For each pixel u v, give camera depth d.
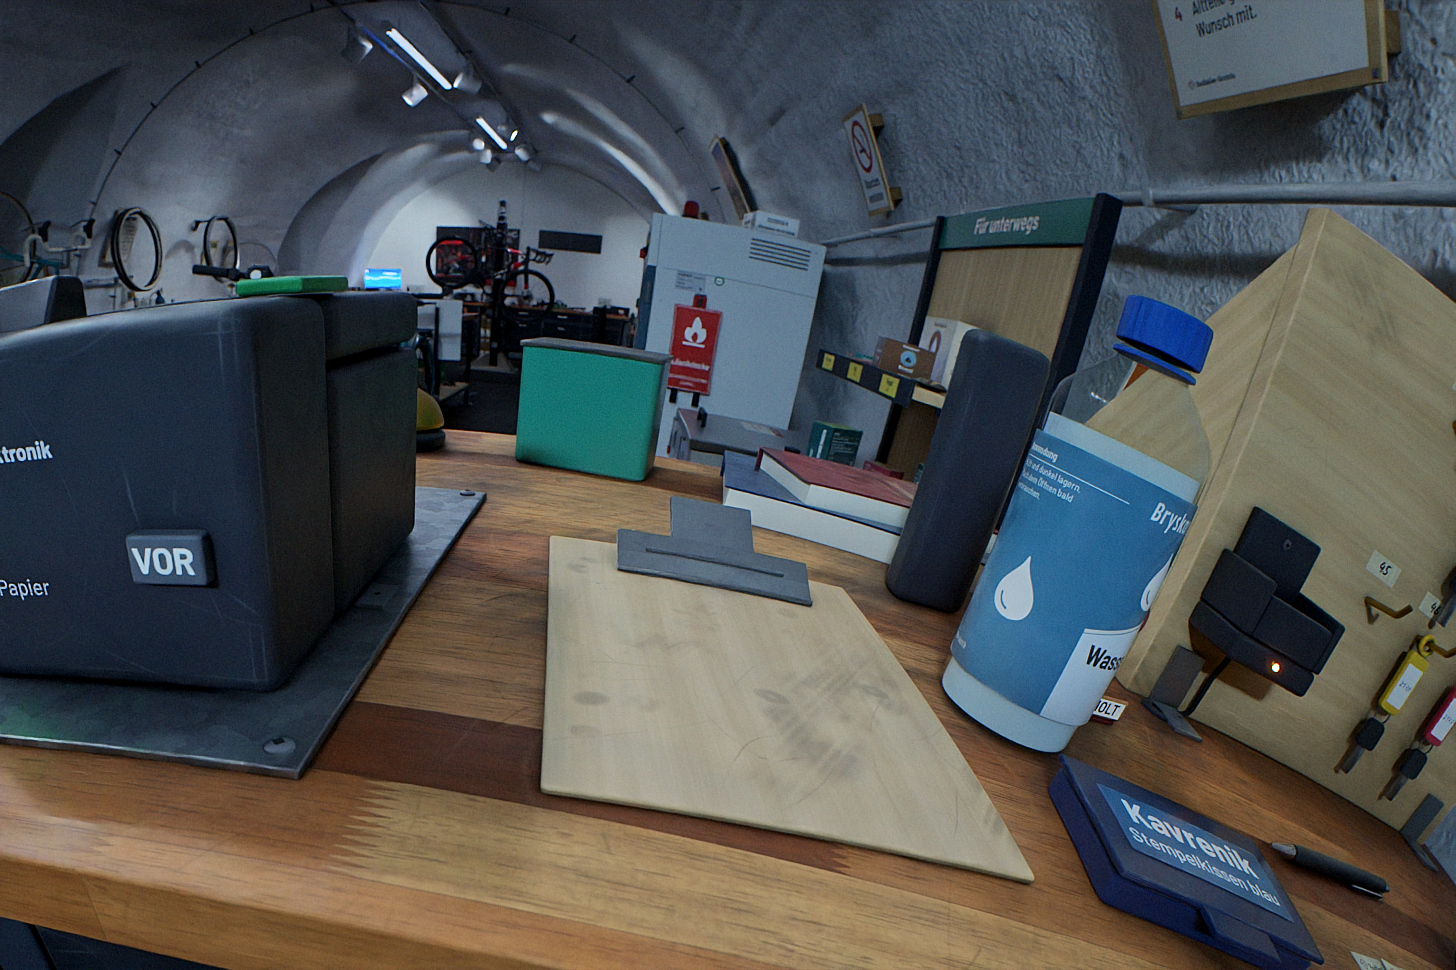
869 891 0.185
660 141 3.236
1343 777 0.259
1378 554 0.167
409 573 0.310
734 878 0.187
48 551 0.206
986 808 0.209
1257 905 0.165
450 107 4.650
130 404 0.165
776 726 0.232
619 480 0.463
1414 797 0.232
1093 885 0.189
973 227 0.695
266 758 0.212
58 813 0.204
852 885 0.186
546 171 7.088
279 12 2.383
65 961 0.279
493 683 0.250
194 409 0.164
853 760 0.221
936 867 0.193
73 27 1.871
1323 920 0.186
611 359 0.403
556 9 2.015
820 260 1.583
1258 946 0.152
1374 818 0.259
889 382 0.760
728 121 1.894
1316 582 0.202
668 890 0.183
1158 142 0.303
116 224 3.754
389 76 3.696
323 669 0.248
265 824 0.198
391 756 0.219
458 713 0.236
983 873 0.192
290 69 3.192
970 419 0.255
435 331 3.675
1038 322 0.604
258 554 0.196
